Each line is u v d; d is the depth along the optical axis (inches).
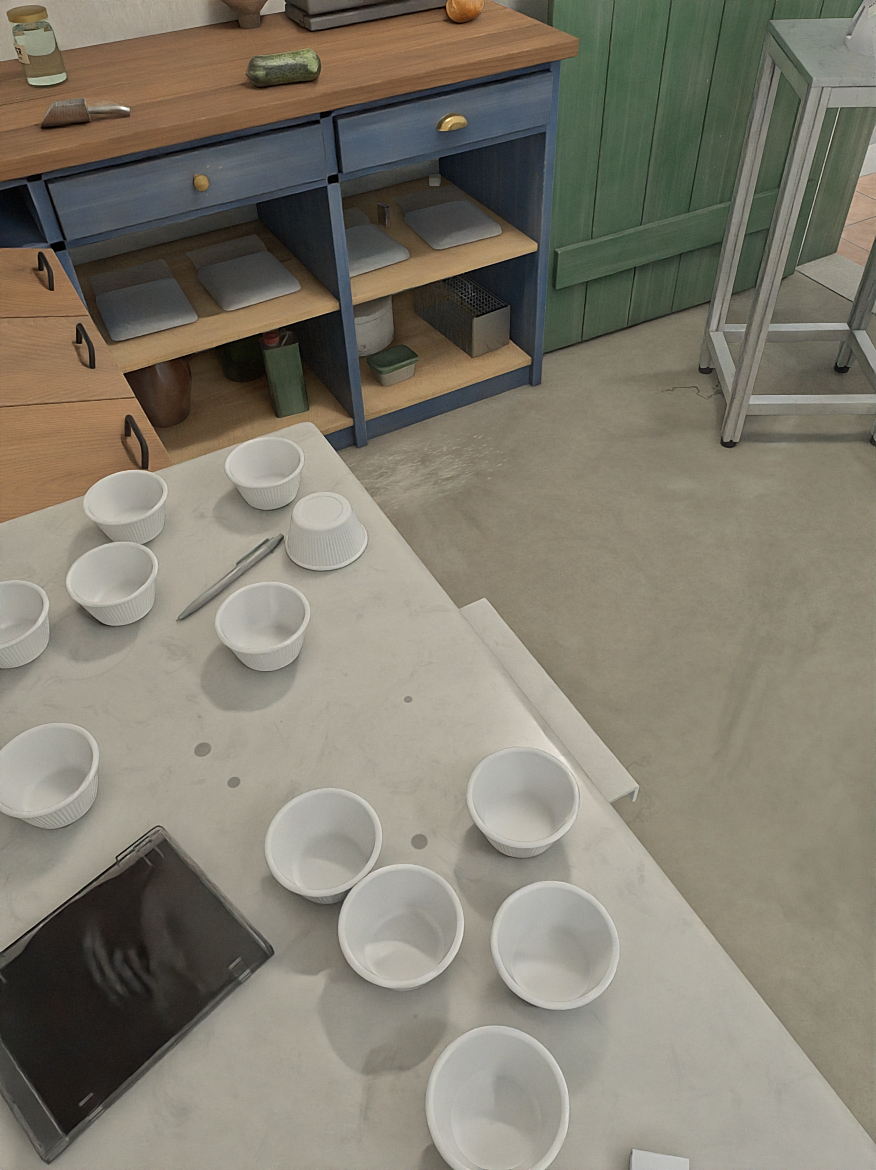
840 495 87.01
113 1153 21.30
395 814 27.26
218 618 30.66
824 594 78.16
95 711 30.22
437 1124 20.16
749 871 60.89
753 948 57.33
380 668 31.16
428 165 100.84
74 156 62.57
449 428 96.13
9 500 41.70
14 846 26.87
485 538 84.19
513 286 96.53
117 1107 21.97
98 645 32.24
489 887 25.58
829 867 60.94
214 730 29.56
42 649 31.91
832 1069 52.41
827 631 75.27
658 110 90.89
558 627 76.37
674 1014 23.10
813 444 92.56
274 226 91.01
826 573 79.89
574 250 96.21
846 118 105.81
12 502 41.63
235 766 28.58
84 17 76.73
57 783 28.15
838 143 107.75
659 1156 20.46
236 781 28.20
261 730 29.51
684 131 93.98
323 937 24.72
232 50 75.88
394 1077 22.26
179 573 34.65
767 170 102.65
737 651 74.05
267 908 25.33
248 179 70.30
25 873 26.26
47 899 25.69
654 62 87.22
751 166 85.51
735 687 71.53
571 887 23.71
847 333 97.63
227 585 33.98
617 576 80.32
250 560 34.56
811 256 118.38
